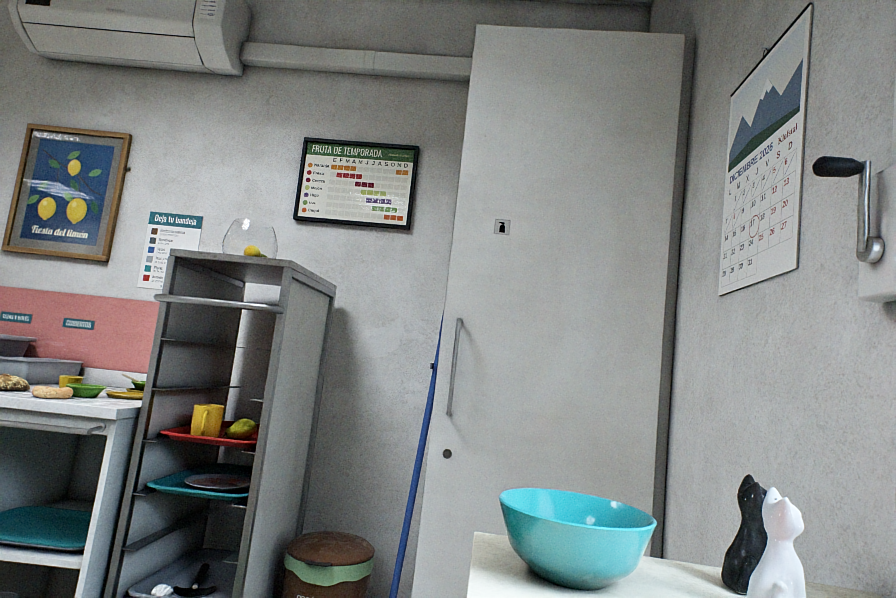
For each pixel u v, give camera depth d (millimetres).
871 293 664
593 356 1451
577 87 1546
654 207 1488
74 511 1850
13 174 2298
